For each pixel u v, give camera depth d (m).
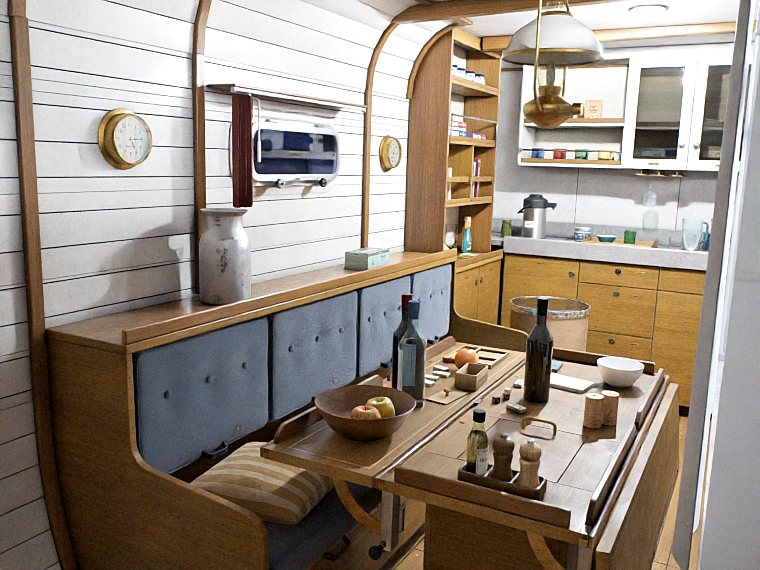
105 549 1.877
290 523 1.765
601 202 4.434
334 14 2.775
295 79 2.746
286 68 2.674
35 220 1.799
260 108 2.565
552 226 4.588
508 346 3.507
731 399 0.745
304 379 2.463
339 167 3.012
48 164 1.836
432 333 3.435
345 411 1.788
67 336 1.829
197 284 2.366
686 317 3.844
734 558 0.767
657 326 3.923
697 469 0.798
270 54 2.575
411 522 2.461
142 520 1.788
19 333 1.815
